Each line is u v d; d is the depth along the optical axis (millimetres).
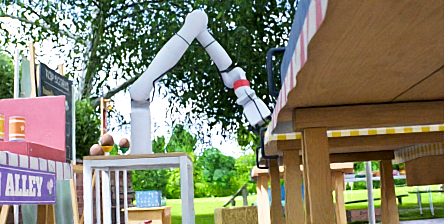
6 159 2008
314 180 1050
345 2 492
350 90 937
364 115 1083
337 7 505
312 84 869
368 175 2826
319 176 1051
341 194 3809
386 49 666
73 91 5322
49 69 3312
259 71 10327
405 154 2468
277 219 2481
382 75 822
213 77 9663
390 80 863
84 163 2161
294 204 1583
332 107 1090
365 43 635
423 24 566
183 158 2153
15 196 2038
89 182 2149
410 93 994
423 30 589
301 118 1090
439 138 1614
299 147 1637
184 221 2113
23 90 4045
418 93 998
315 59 704
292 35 951
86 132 8365
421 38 621
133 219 6089
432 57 717
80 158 8108
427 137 1617
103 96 10853
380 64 747
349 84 882
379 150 2518
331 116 1087
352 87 910
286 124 1325
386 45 647
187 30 2409
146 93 2344
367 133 1457
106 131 5770
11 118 2535
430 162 2143
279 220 2479
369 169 2831
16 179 2059
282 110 1130
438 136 1615
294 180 1605
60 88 3506
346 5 500
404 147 2412
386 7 509
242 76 2481
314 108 1092
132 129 2338
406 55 701
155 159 2157
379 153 2541
